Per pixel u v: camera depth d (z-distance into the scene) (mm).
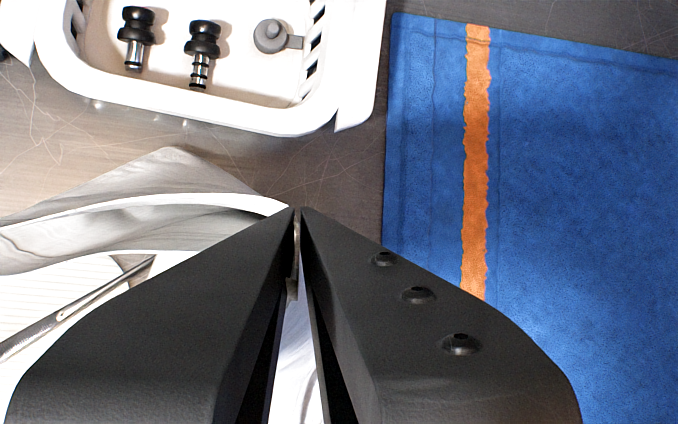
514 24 468
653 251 459
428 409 72
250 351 94
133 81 356
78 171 386
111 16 402
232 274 105
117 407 71
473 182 438
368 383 78
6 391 354
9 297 363
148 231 247
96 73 353
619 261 452
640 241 458
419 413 72
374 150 429
